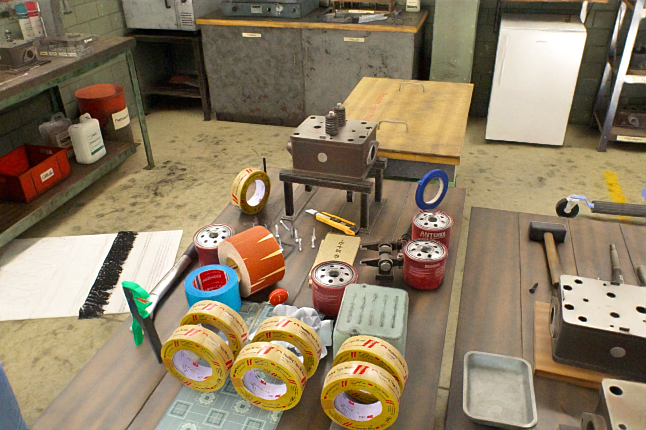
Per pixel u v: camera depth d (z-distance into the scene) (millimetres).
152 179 3677
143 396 996
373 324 996
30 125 3644
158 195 3477
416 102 2311
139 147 4156
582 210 3183
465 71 4042
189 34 4346
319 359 989
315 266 1186
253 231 1218
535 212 3177
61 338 2363
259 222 1515
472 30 3885
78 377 1040
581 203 3253
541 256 1443
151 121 4634
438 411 1982
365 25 3786
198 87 4732
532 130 3892
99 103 3820
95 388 1015
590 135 4135
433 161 1873
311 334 970
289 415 951
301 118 4320
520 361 1089
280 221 1501
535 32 3567
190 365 1010
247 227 1494
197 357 1077
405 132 2027
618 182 3471
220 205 3344
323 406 905
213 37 4191
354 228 1438
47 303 2563
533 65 3672
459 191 1641
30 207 2984
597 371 1071
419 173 1927
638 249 1460
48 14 3228
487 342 1175
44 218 3261
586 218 3105
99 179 3698
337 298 1136
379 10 4135
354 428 917
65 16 3820
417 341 1100
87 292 2626
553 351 1104
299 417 947
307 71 4107
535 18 3872
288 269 1322
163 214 3267
